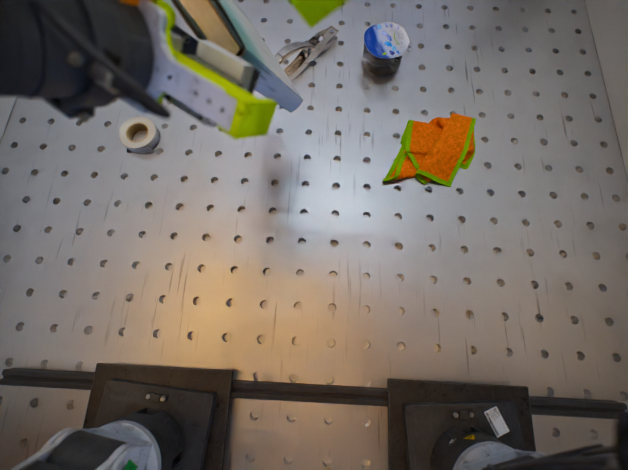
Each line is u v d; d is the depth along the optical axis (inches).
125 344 18.47
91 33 5.88
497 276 19.47
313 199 20.90
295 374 18.43
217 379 16.98
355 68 23.77
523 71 23.64
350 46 24.34
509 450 13.14
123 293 19.27
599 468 5.43
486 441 13.55
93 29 5.83
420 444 15.60
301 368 18.08
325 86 23.34
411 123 21.82
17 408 17.57
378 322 18.76
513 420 15.87
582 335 18.51
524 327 18.65
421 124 21.77
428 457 15.44
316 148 21.94
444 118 21.81
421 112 23.00
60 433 11.38
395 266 19.67
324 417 17.39
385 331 18.61
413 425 15.82
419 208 20.70
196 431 15.79
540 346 18.36
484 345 18.38
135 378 17.01
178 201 20.90
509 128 22.32
